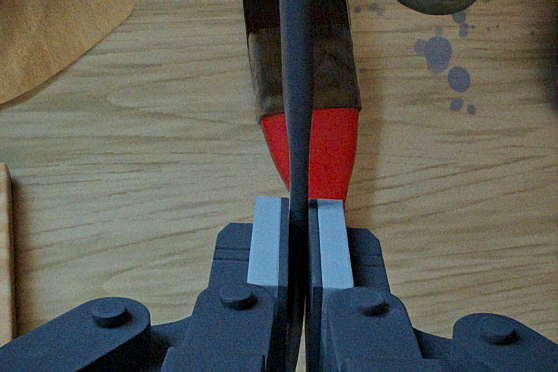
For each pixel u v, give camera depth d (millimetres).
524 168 419
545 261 408
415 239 398
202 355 101
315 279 133
